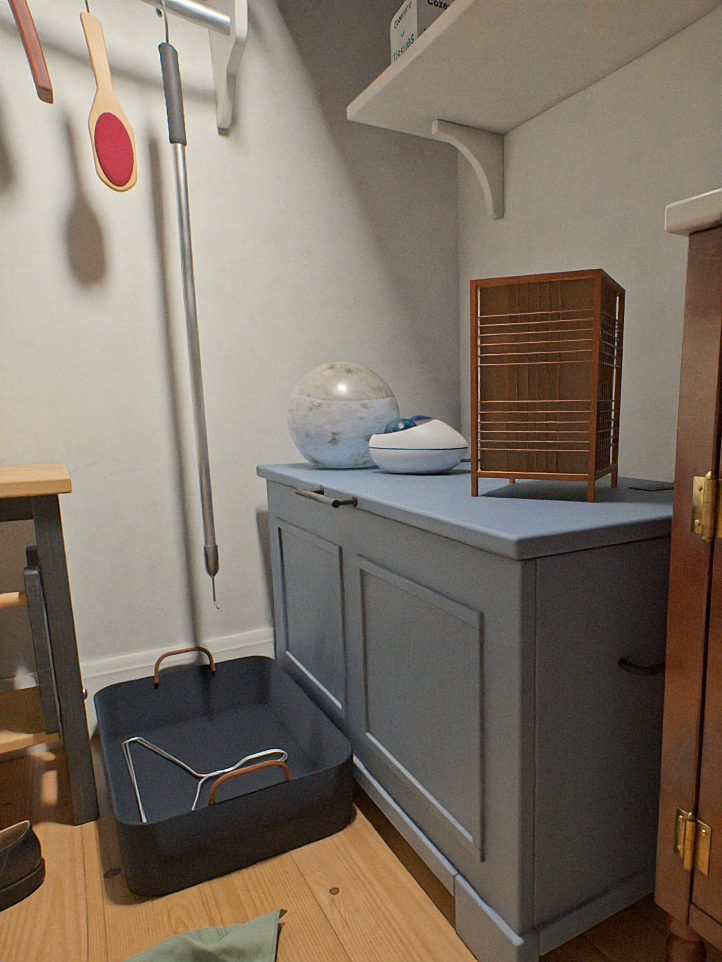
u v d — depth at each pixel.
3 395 1.051
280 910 0.753
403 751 0.834
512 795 0.629
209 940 0.724
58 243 1.061
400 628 0.804
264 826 0.860
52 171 1.045
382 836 0.917
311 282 1.292
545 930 0.658
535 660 0.608
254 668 1.300
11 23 1.012
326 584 1.015
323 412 1.081
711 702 0.537
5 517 1.016
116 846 0.896
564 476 0.752
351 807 0.955
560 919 0.670
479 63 1.005
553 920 0.669
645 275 1.027
